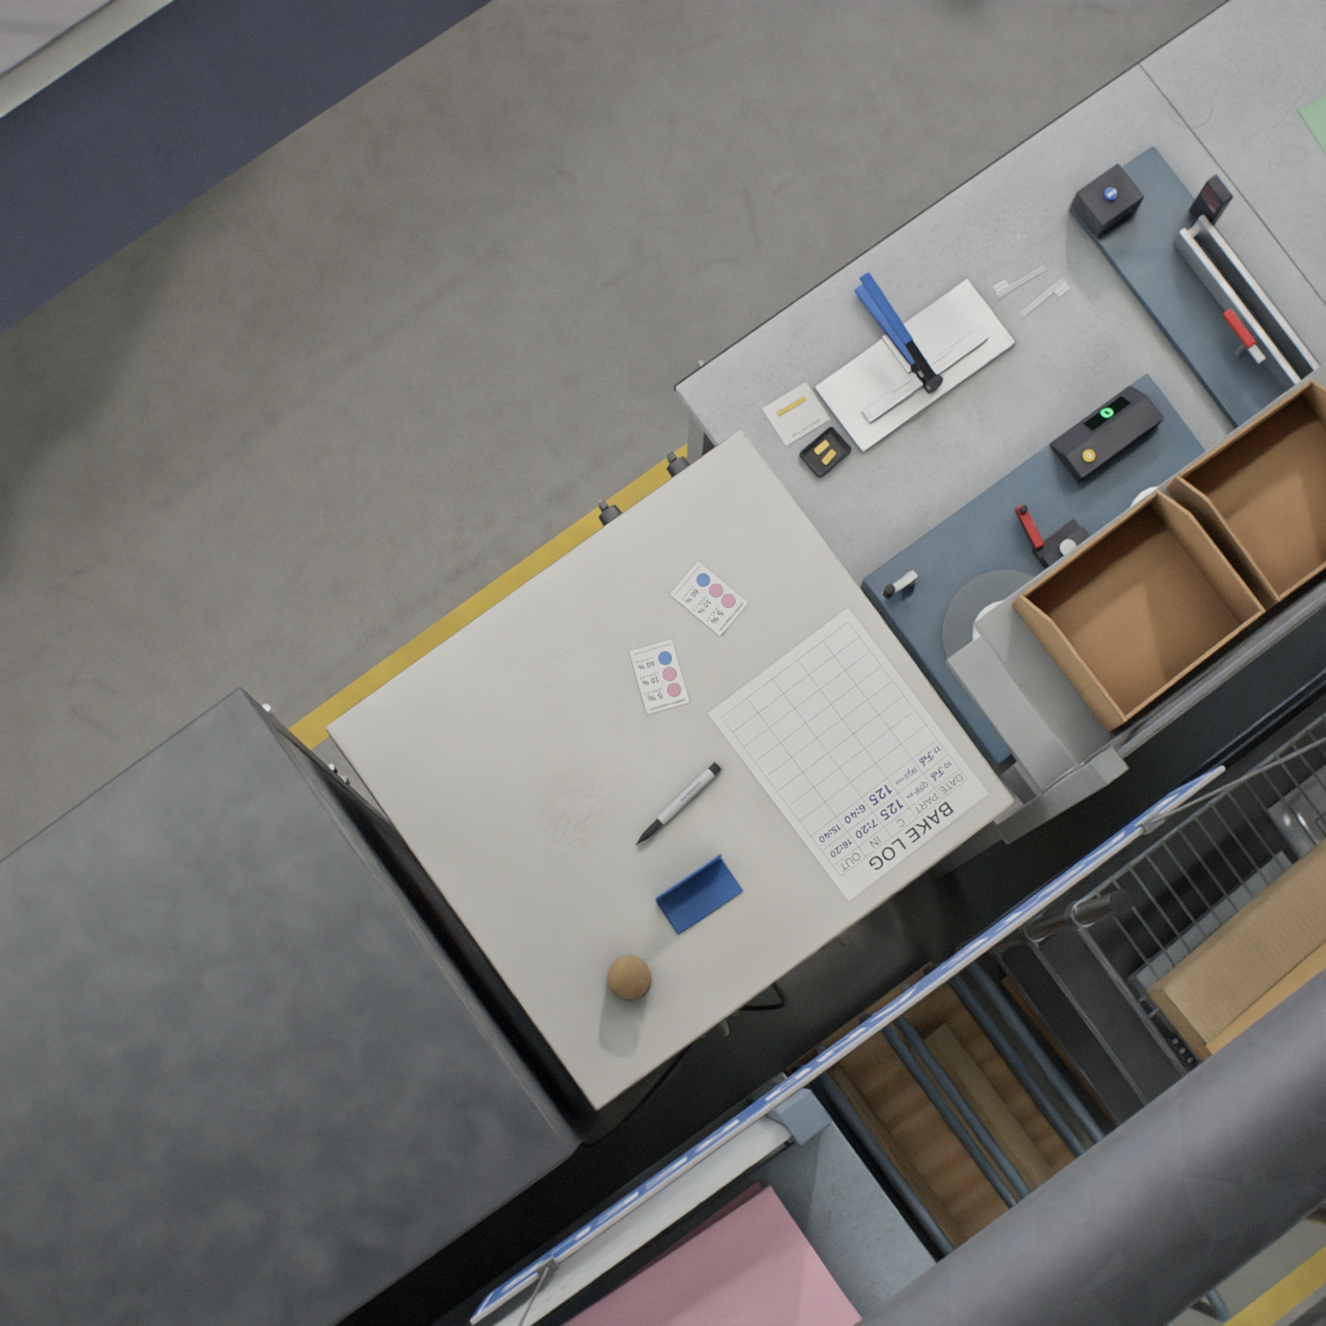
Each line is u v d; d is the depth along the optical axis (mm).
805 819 3154
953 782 3161
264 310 4601
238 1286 2716
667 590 3191
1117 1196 1364
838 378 3659
